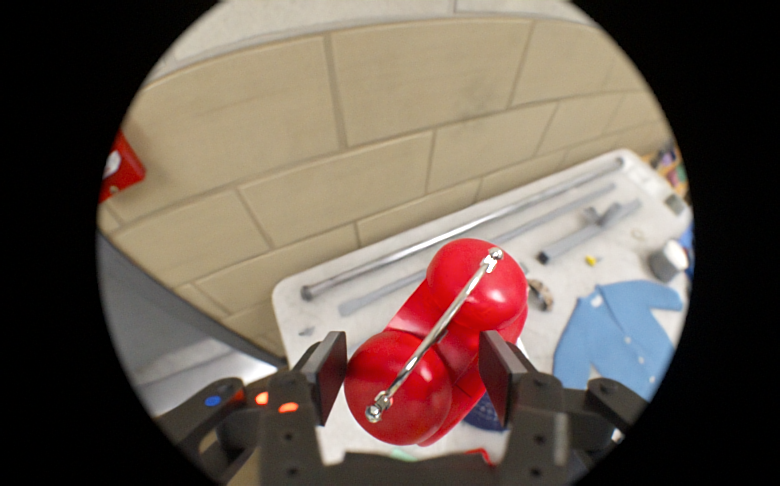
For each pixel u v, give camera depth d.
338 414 0.475
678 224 0.774
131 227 0.385
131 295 0.662
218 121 0.344
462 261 0.122
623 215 0.745
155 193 0.368
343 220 0.629
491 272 0.119
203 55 0.274
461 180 0.728
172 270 0.496
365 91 0.413
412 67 0.415
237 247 0.540
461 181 0.732
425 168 0.621
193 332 0.943
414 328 0.132
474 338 0.127
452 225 0.746
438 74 0.446
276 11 0.276
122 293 0.637
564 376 0.506
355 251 0.692
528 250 0.700
